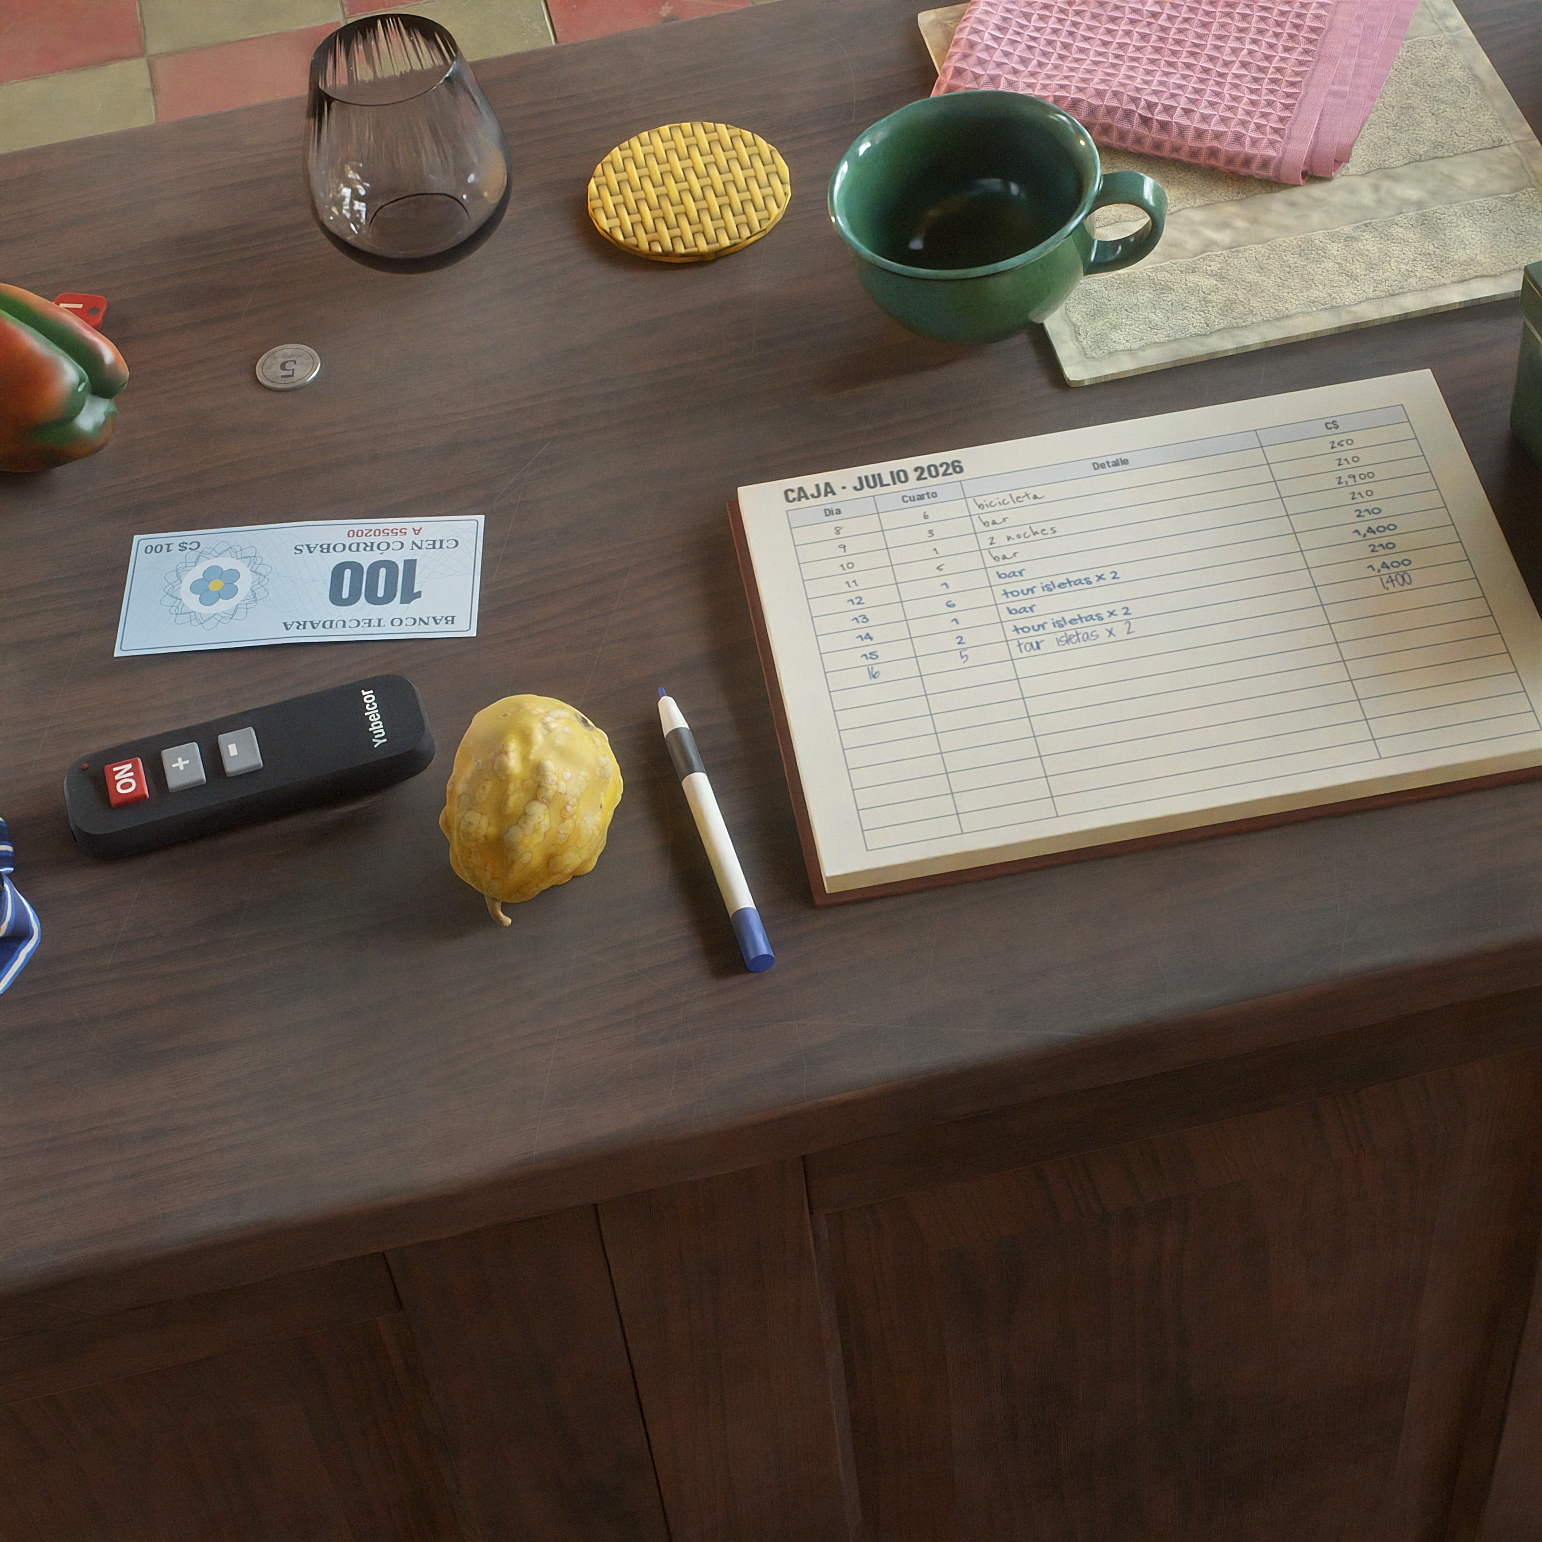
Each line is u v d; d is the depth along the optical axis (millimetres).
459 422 1333
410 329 1373
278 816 1201
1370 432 1273
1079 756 1175
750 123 1447
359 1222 1094
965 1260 1271
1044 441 1282
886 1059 1111
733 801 1190
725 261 1387
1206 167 1393
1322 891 1145
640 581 1267
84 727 1237
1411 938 1129
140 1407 1221
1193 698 1189
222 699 1241
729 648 1240
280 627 1261
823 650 1217
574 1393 1274
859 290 1369
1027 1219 1260
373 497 1308
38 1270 1080
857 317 1358
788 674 1211
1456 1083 1264
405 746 1194
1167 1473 1456
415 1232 1106
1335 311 1334
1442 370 1313
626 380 1343
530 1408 1275
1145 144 1395
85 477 1327
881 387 1329
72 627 1272
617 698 1227
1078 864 1160
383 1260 1172
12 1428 1214
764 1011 1127
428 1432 1291
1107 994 1122
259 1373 1223
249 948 1161
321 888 1177
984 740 1183
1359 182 1386
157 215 1434
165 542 1298
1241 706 1185
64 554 1299
